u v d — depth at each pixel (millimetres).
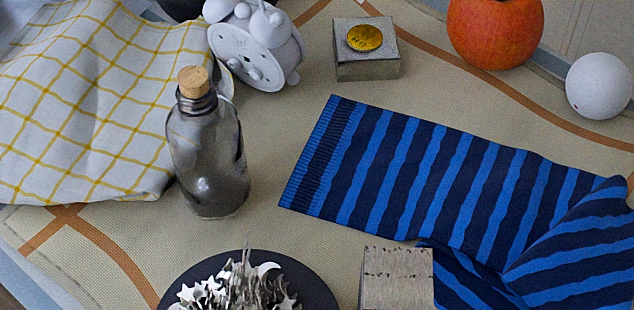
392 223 425
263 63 455
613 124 470
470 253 403
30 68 460
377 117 472
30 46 504
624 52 573
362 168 448
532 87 489
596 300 379
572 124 470
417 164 450
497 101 482
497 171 440
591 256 388
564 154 456
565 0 581
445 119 474
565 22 596
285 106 481
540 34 471
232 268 384
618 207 414
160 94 468
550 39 619
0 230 425
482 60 474
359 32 489
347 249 418
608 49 583
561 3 586
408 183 441
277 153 458
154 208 435
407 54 507
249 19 442
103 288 404
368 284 259
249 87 490
